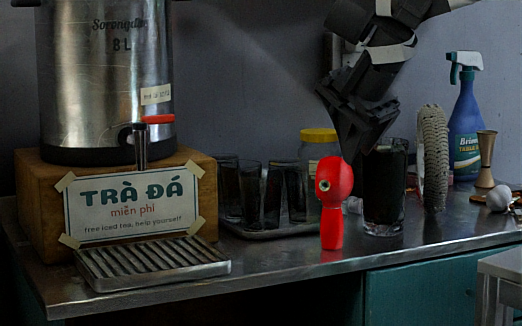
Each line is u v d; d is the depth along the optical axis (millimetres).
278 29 1655
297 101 1700
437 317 1351
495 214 1493
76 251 1246
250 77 1649
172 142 1355
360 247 1319
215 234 1351
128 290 1142
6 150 1480
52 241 1243
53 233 1241
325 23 1148
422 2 1091
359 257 1272
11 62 1456
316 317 1448
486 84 1890
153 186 1291
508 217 1471
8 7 1436
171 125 1355
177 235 1324
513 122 1943
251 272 1210
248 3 1619
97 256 1220
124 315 1595
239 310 1695
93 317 1570
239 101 1649
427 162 1418
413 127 1827
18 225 1468
